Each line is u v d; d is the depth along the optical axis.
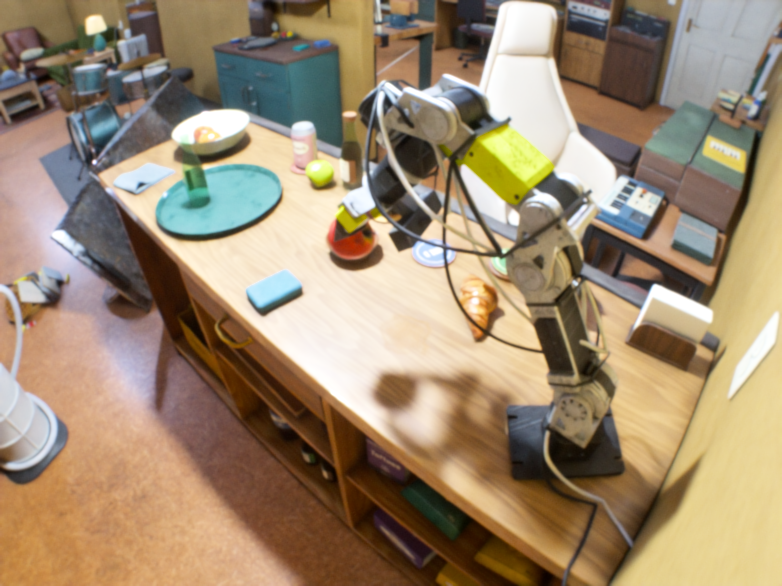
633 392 0.730
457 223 1.095
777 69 3.178
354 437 1.006
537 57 1.940
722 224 1.462
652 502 0.577
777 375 0.367
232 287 0.937
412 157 0.553
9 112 4.623
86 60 4.497
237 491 1.510
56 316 2.133
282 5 2.754
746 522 0.267
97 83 2.895
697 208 1.515
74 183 3.219
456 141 0.492
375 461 1.038
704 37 3.774
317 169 1.175
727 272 1.200
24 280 2.187
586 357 0.568
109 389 1.811
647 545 0.465
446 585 1.155
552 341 0.545
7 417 1.338
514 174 0.460
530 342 0.823
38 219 2.863
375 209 0.610
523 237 0.494
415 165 0.559
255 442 1.663
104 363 1.916
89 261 1.808
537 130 2.080
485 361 0.793
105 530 1.341
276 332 0.846
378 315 0.877
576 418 0.568
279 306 0.896
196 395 1.812
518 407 0.711
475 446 0.673
